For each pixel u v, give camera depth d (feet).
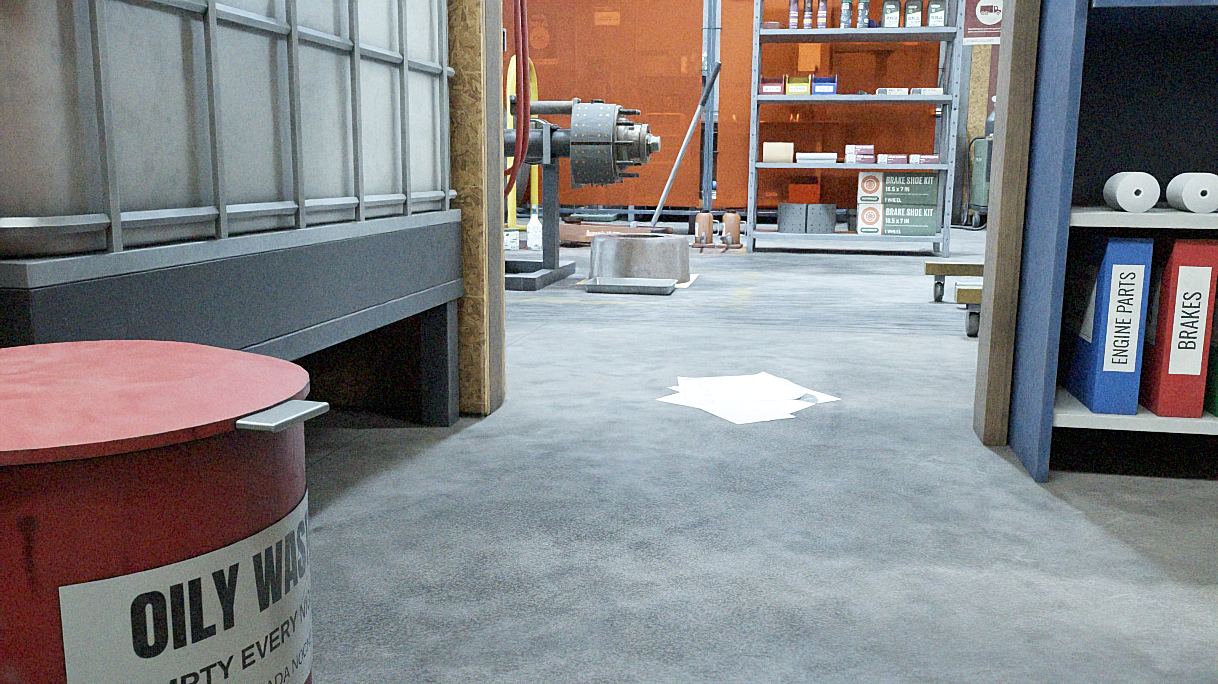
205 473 1.969
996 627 3.908
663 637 3.797
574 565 4.469
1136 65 6.827
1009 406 6.502
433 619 3.927
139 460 1.871
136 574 1.894
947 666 3.599
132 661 1.913
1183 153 6.864
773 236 20.459
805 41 20.886
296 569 2.267
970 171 31.286
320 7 4.779
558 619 3.938
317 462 5.956
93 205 3.308
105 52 3.220
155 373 2.125
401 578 4.310
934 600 4.146
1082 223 5.488
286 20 4.387
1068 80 5.357
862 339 10.391
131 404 1.942
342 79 5.035
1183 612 4.058
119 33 3.398
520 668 3.553
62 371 2.109
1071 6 5.357
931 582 4.325
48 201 3.128
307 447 6.266
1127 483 5.717
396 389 7.115
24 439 1.785
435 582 4.273
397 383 7.103
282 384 2.234
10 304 3.022
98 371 2.120
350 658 3.612
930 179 20.019
